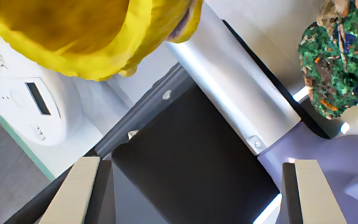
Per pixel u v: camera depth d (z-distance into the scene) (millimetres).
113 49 341
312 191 117
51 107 650
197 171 467
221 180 472
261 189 482
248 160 486
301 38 426
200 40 454
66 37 385
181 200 455
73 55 368
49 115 660
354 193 402
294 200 117
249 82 453
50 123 667
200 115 483
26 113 684
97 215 115
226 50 455
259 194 480
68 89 653
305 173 122
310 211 113
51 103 647
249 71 455
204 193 463
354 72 406
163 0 310
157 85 564
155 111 567
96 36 376
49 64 383
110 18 388
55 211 114
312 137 456
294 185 120
